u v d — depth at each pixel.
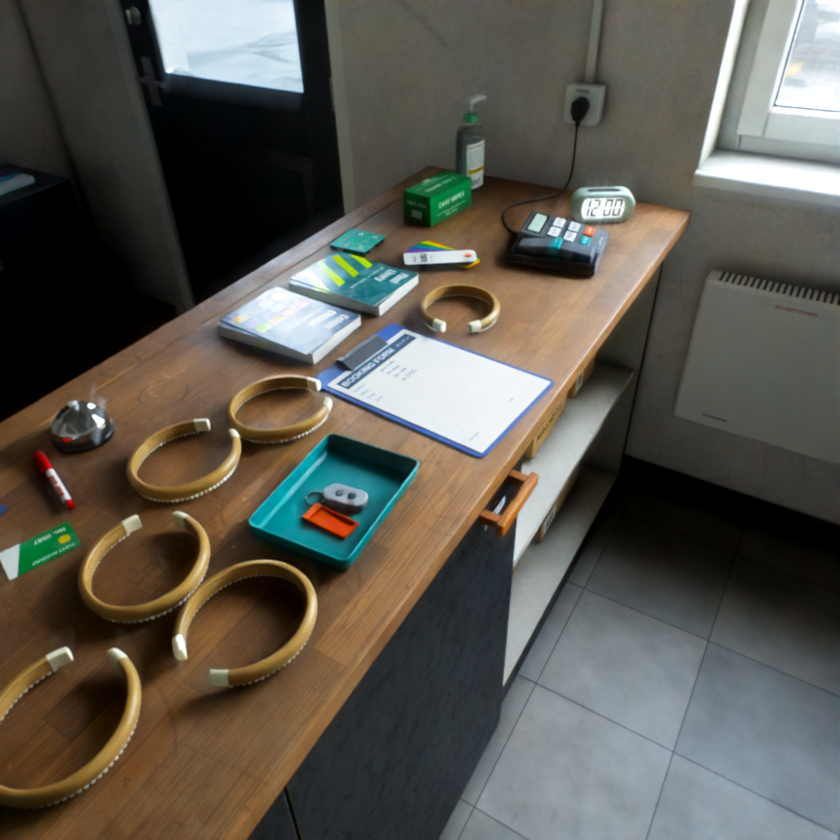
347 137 2.131
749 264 1.731
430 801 1.298
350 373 1.181
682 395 1.910
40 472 1.013
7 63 2.575
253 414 1.107
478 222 1.664
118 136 2.658
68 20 2.466
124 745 0.686
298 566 0.866
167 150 2.587
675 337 1.935
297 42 2.078
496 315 1.289
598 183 1.813
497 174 1.943
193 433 1.069
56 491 0.970
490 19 1.732
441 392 1.133
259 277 1.471
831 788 1.538
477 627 1.218
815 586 1.949
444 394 1.128
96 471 1.012
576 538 2.011
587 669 1.767
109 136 2.684
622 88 1.662
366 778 0.955
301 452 1.033
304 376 1.185
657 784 1.549
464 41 1.793
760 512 2.095
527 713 1.681
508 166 1.914
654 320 1.939
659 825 1.486
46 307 2.607
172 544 0.900
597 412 1.831
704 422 1.921
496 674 1.461
